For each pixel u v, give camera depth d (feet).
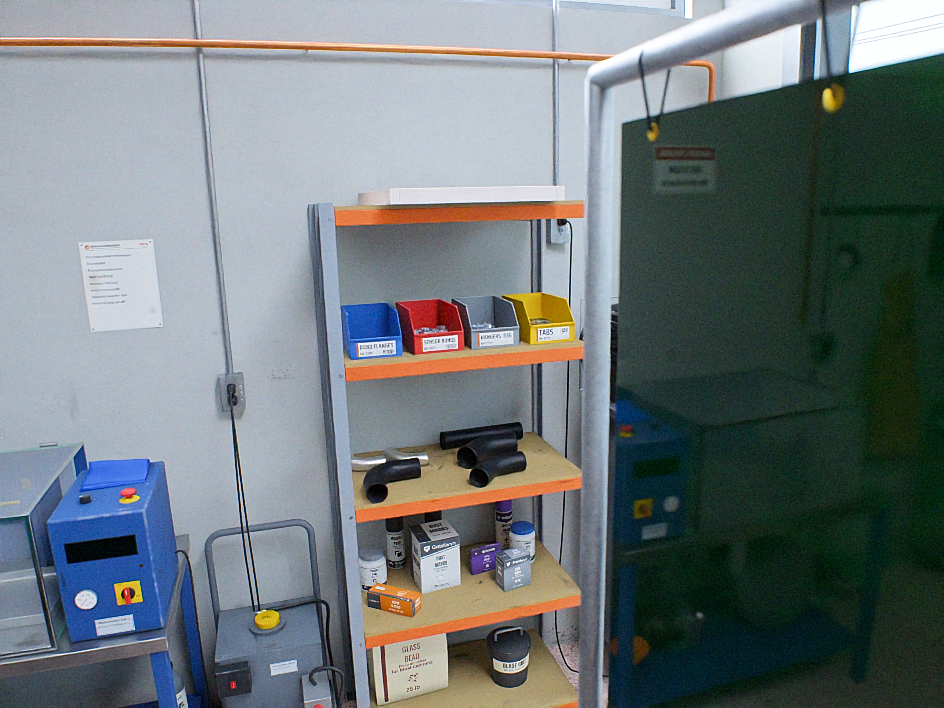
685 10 8.230
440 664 7.914
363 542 8.243
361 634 6.807
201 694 7.676
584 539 2.398
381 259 7.616
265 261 7.252
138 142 6.656
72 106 6.417
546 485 7.102
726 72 8.308
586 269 2.196
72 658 5.393
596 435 2.294
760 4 1.337
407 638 6.985
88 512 5.416
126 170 6.675
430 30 7.267
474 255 7.926
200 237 7.010
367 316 7.089
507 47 7.548
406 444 8.151
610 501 7.756
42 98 6.326
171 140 6.742
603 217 2.136
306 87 7.018
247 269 7.213
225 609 7.896
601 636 2.481
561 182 8.061
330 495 7.946
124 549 5.469
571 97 7.885
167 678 5.699
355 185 7.369
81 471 6.302
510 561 7.493
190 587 7.389
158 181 6.783
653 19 7.986
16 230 6.487
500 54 7.353
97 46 6.376
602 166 2.102
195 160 6.846
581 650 2.503
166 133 6.715
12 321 6.636
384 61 7.194
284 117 7.015
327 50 7.004
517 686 8.045
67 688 7.525
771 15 1.312
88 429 7.055
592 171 2.112
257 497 7.743
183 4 6.522
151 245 6.878
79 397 6.966
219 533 7.330
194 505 7.547
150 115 6.639
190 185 6.880
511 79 7.635
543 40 7.651
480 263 7.968
